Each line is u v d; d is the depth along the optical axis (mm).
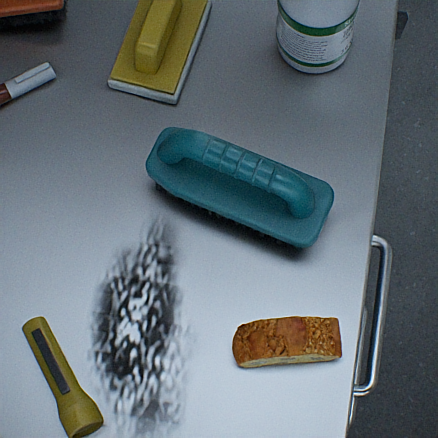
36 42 984
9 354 883
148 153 941
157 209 923
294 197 839
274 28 980
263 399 863
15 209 928
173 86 940
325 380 867
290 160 934
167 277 902
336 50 926
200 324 887
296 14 875
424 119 1925
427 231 1852
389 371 1770
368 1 986
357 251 903
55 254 912
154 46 919
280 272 900
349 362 871
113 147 944
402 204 1871
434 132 1916
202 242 911
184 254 908
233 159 838
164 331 886
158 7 932
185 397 866
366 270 898
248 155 840
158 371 874
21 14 959
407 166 1895
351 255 902
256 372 871
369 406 1751
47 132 952
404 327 1795
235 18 985
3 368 879
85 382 873
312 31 886
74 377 855
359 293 891
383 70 961
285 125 946
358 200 919
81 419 829
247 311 889
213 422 858
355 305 887
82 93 964
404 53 1973
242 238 911
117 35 983
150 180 932
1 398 871
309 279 897
